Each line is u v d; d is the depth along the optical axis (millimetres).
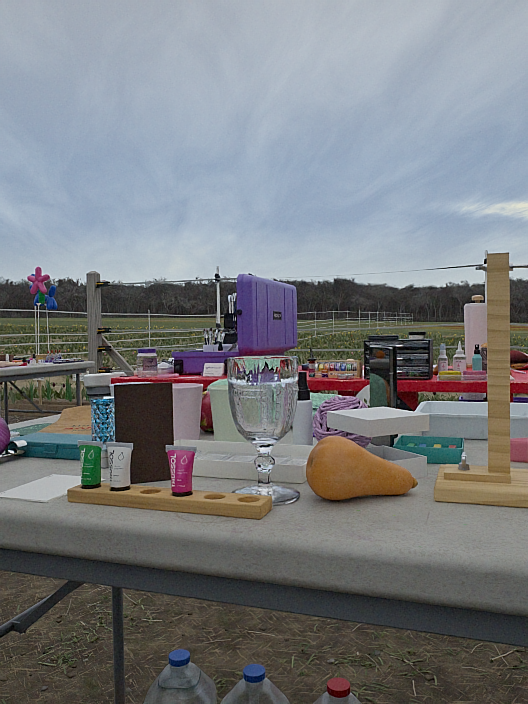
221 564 537
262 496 600
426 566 477
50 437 916
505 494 595
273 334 2780
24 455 889
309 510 597
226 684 1563
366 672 1601
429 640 1766
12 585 2212
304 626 1864
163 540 557
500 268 631
